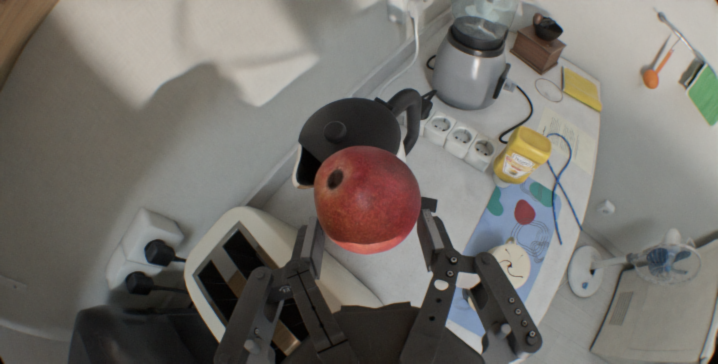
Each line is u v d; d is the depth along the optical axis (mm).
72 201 153
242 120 342
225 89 288
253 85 322
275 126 407
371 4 402
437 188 439
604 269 870
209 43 230
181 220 332
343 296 217
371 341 78
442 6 618
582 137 424
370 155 124
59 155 123
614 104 490
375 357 72
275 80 349
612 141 582
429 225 133
